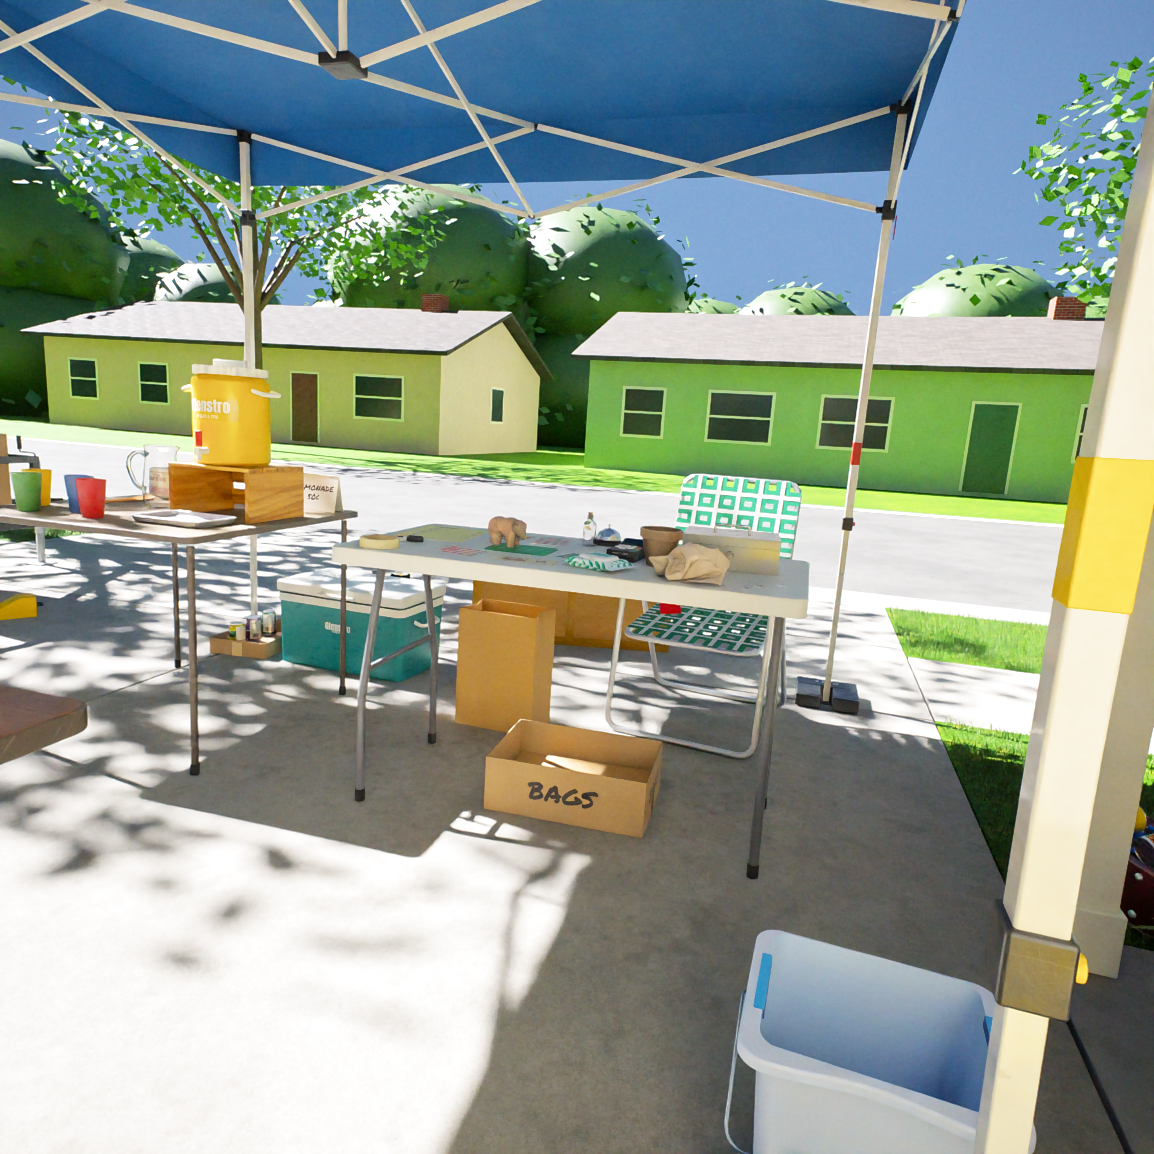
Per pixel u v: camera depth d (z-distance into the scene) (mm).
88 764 2404
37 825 2058
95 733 2625
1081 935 1729
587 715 3035
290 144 3725
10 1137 1216
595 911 1820
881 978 1193
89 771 2361
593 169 3352
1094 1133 1340
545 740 2512
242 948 1635
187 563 2255
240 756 2509
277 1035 1419
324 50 3152
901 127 2959
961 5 1629
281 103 3520
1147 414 453
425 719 2897
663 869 2010
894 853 2167
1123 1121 1368
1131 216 457
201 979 1544
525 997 1540
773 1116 1031
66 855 1932
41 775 2323
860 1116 988
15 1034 1402
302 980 1553
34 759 2420
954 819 2389
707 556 1909
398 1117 1271
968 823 2370
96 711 2806
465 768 2513
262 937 1671
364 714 2223
